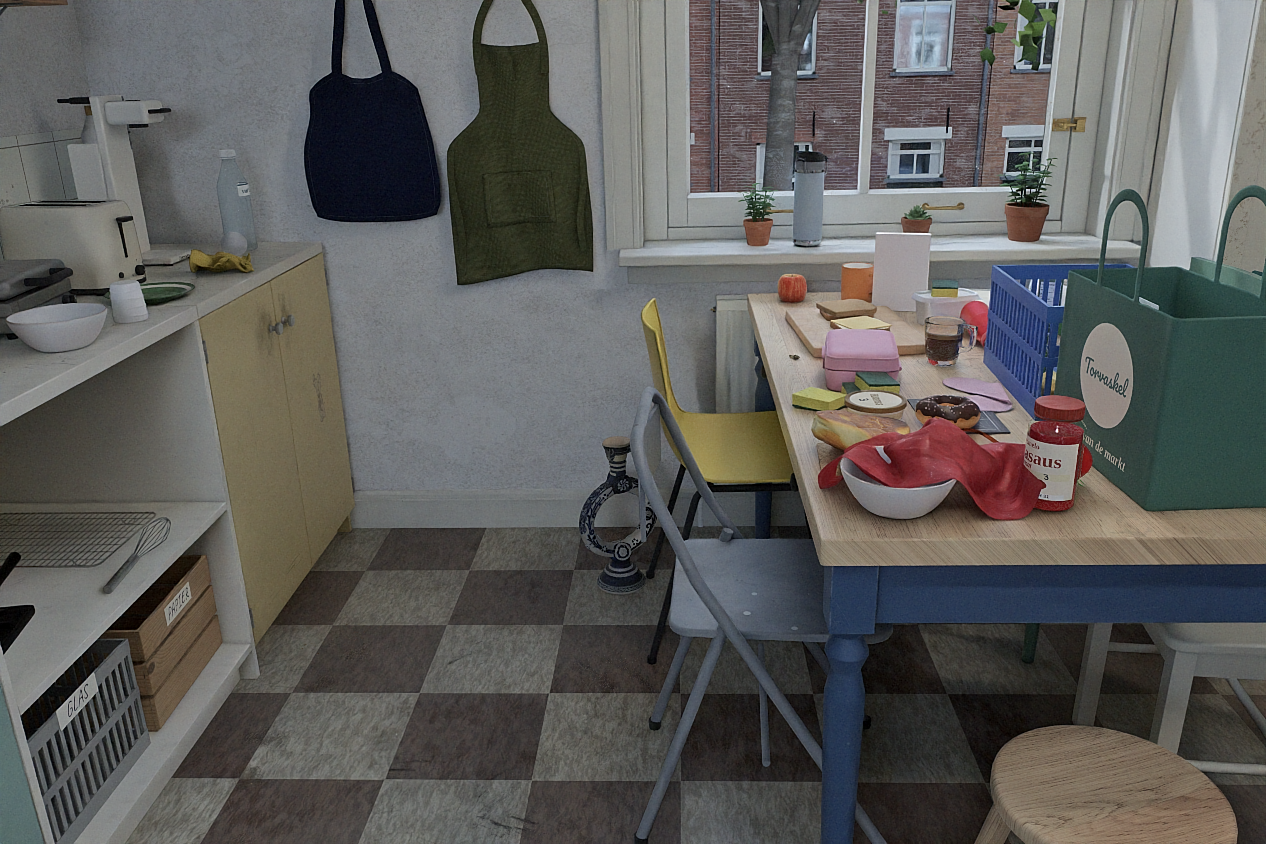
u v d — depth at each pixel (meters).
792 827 1.911
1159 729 1.711
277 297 2.565
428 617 2.671
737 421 2.663
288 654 2.519
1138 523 1.364
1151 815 1.287
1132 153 2.730
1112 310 1.474
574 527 3.165
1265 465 1.380
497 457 3.116
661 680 2.373
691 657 2.462
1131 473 1.435
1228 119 2.362
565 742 2.166
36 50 2.562
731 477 2.306
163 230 2.918
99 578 1.935
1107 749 1.409
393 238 2.900
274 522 2.532
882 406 1.709
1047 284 2.020
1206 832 1.254
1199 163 2.496
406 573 2.906
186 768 2.116
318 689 2.374
